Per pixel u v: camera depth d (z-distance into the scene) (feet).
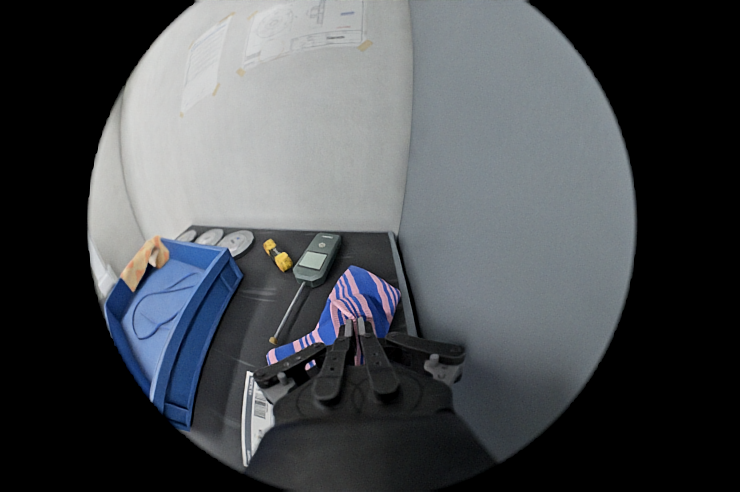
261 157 0.967
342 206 1.181
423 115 0.649
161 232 1.396
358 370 0.205
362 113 0.846
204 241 0.906
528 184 0.174
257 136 0.882
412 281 0.859
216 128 0.786
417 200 0.832
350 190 1.117
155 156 0.700
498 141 0.236
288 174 1.047
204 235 0.978
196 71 0.390
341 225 1.267
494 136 0.245
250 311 0.576
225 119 0.765
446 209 0.518
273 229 1.214
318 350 0.274
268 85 0.691
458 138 0.399
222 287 0.549
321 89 0.752
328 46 0.574
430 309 0.579
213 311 0.444
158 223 1.283
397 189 1.109
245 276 0.759
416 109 0.731
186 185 1.009
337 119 0.864
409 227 0.977
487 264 0.294
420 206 0.786
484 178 0.308
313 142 0.938
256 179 1.053
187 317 0.272
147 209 1.105
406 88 0.744
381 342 0.311
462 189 0.413
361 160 1.007
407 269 0.977
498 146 0.240
